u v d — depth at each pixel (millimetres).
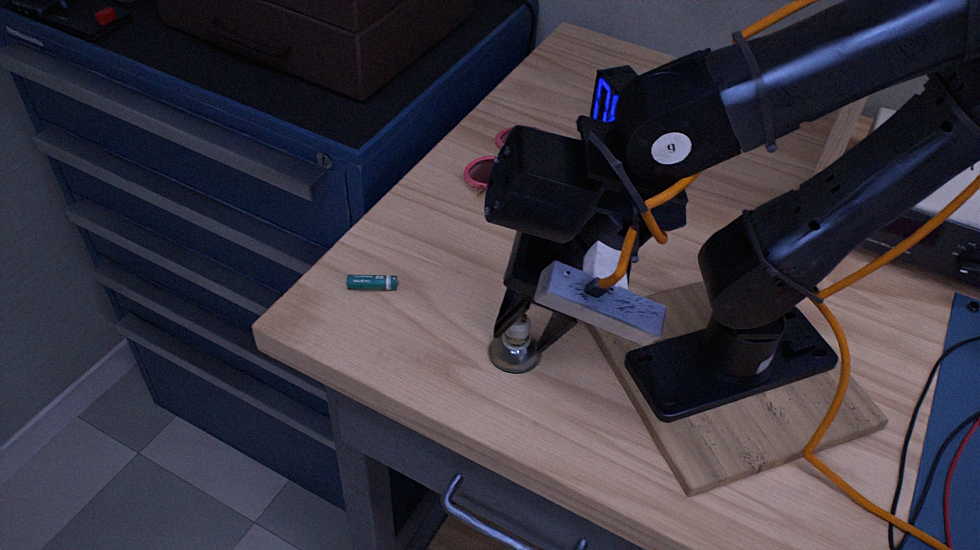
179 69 1023
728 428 695
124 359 1790
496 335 728
